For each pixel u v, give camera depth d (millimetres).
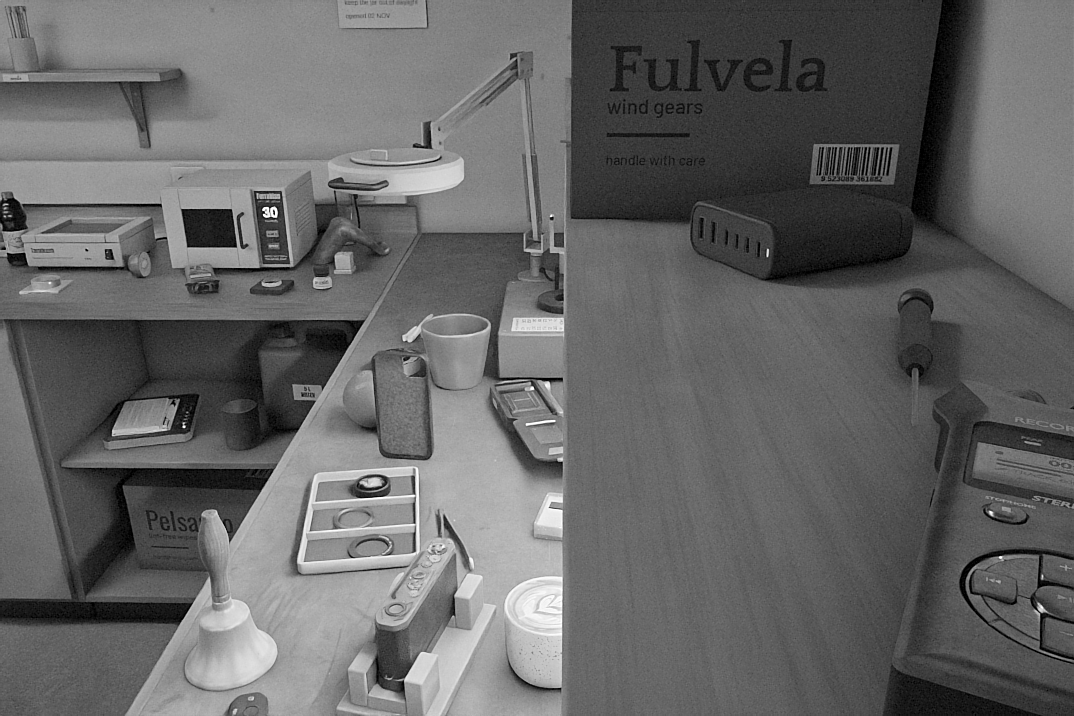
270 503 1111
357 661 774
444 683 803
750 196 513
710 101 562
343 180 1252
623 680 197
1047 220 450
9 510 2060
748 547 243
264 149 2290
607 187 587
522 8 2147
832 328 400
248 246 2000
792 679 197
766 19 543
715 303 433
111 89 2244
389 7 2151
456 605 861
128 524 2383
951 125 563
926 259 501
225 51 2203
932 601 182
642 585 228
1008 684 161
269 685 819
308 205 2134
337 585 956
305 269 2050
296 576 971
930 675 167
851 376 350
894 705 173
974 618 176
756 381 346
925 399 330
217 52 2204
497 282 1949
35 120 2278
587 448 296
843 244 471
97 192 2295
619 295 445
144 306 1840
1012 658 165
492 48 2183
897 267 487
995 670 163
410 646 767
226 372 2481
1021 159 476
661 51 553
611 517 258
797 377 350
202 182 2016
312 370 2120
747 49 550
